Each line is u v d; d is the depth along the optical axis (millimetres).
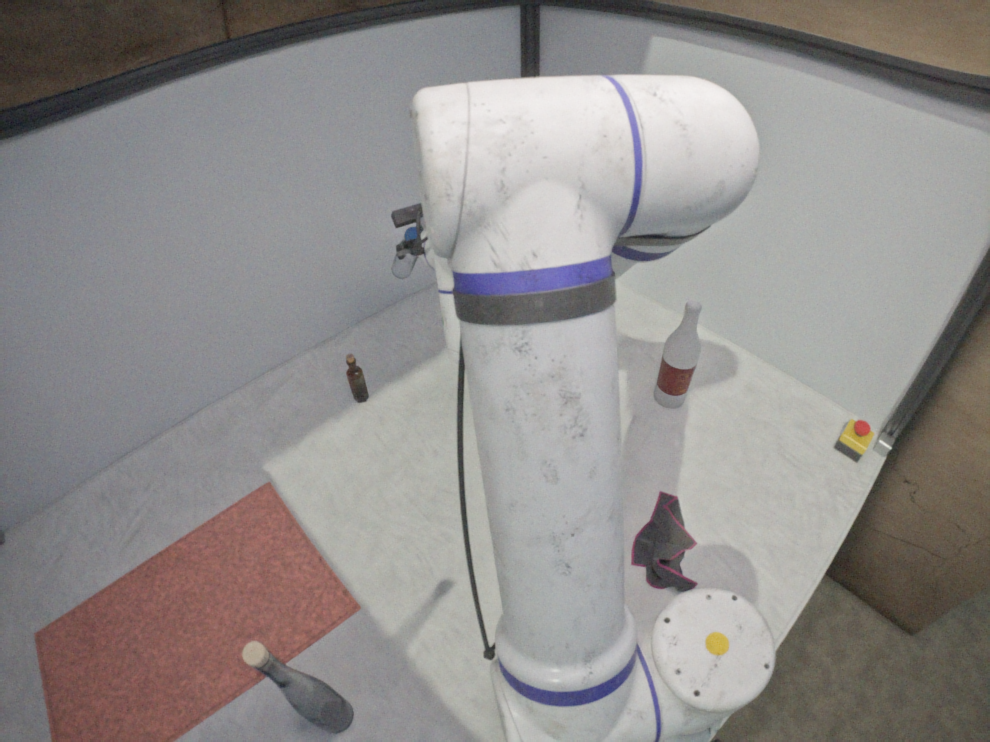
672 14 1007
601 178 355
